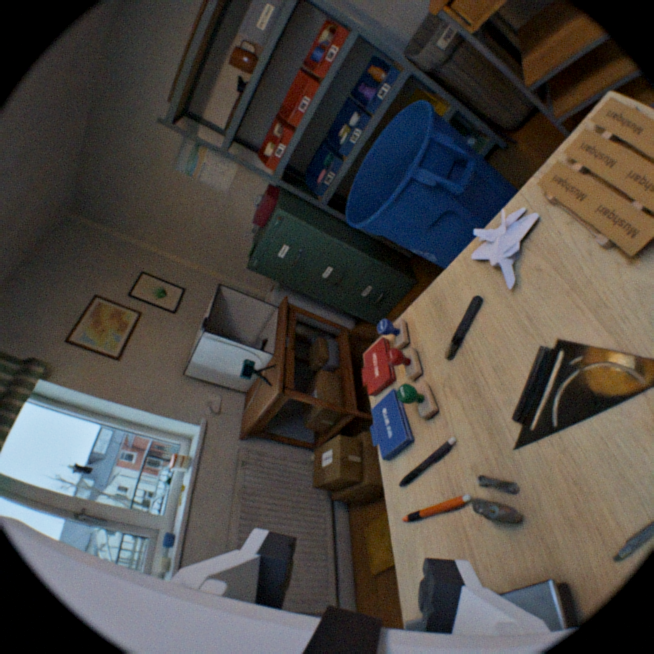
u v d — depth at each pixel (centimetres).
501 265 51.8
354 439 183.9
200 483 174.5
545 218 50.5
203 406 205.4
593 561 29.0
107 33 168.0
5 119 118.7
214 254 281.7
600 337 37.5
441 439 53.4
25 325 173.1
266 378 192.5
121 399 180.1
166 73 191.6
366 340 265.6
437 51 159.2
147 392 191.3
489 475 43.8
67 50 138.5
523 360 45.8
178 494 178.6
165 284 251.3
